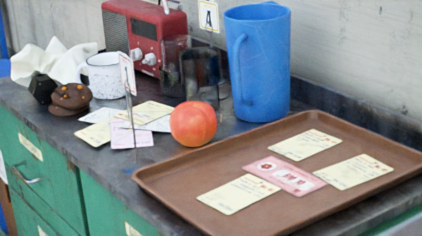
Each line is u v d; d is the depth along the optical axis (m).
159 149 1.357
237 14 1.454
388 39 1.308
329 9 1.416
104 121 1.459
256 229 1.078
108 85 1.584
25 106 1.601
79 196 1.420
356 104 1.377
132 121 1.261
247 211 1.127
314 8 1.451
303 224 1.067
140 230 1.212
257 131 1.356
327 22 1.431
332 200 1.139
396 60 1.306
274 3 1.457
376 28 1.325
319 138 1.341
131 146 1.369
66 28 2.529
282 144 1.329
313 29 1.471
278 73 1.400
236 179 1.221
